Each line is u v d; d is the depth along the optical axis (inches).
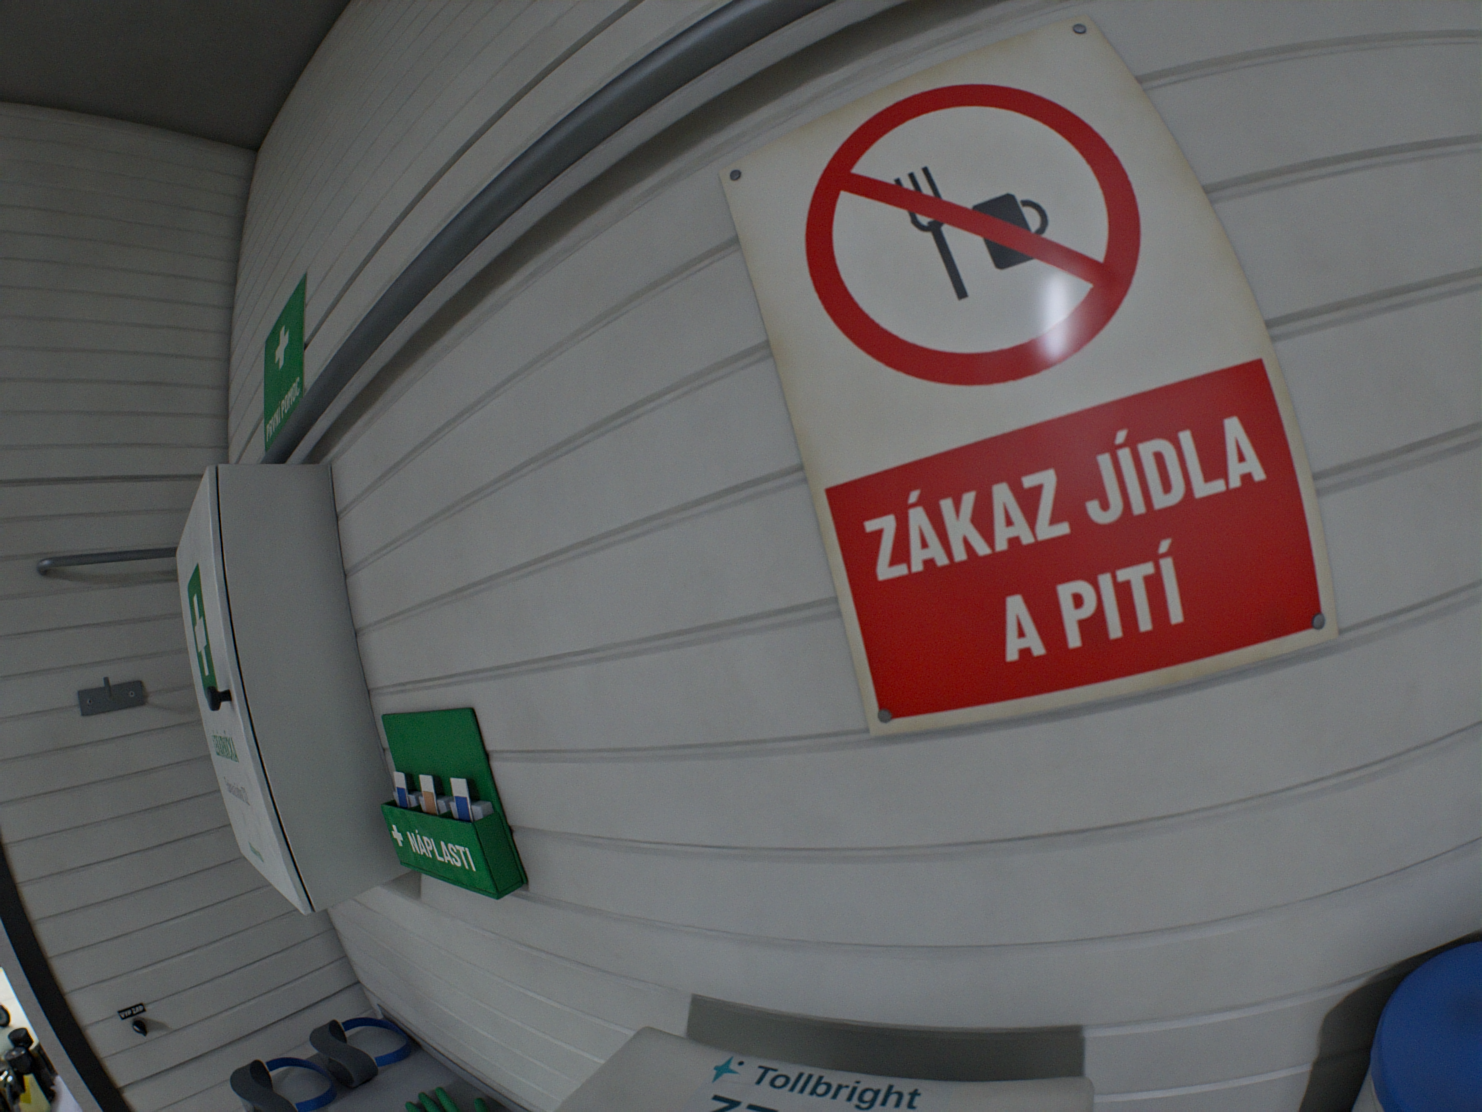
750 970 11.73
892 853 9.99
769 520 10.71
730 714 11.43
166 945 19.33
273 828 14.98
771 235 10.16
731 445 10.99
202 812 25.12
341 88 22.65
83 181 19.47
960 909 9.26
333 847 16.72
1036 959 8.51
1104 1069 7.63
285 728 16.59
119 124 21.08
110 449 23.84
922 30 8.23
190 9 17.07
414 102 17.39
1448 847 4.40
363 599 19.45
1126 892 7.73
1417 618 5.18
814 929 10.81
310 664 18.14
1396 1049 3.08
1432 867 4.58
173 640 26.50
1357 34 3.87
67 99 15.33
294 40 25.45
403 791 17.85
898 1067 9.95
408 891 20.85
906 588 9.46
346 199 20.41
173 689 25.81
